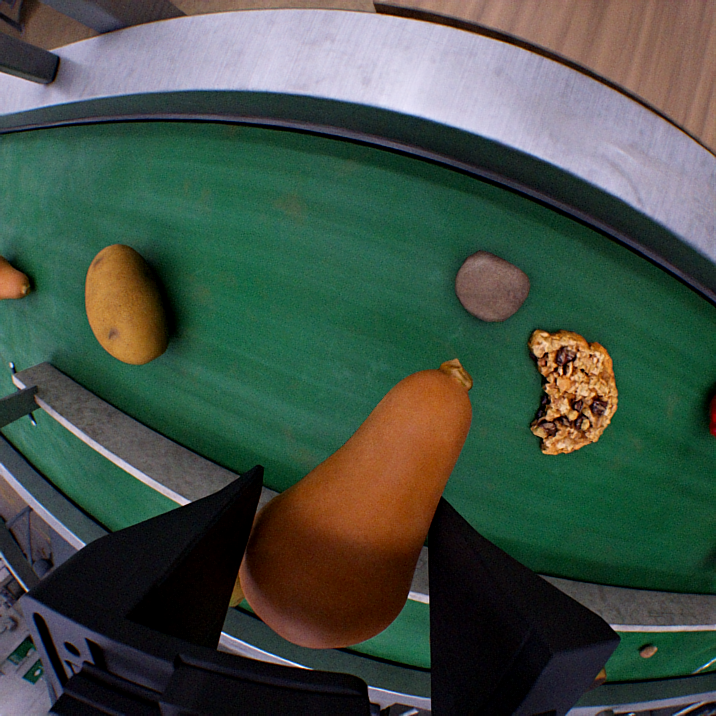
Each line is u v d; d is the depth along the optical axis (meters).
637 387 0.194
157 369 0.257
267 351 0.231
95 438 0.235
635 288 0.173
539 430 0.204
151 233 0.213
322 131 0.180
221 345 0.236
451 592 0.085
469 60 0.108
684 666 0.335
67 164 0.200
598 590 0.252
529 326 0.195
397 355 0.216
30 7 0.645
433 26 0.103
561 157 0.118
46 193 0.214
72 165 0.200
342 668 0.353
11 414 0.210
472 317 0.199
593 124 0.108
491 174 0.173
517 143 0.119
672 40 0.107
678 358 0.181
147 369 0.259
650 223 0.123
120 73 0.124
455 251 0.187
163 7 0.124
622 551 0.246
